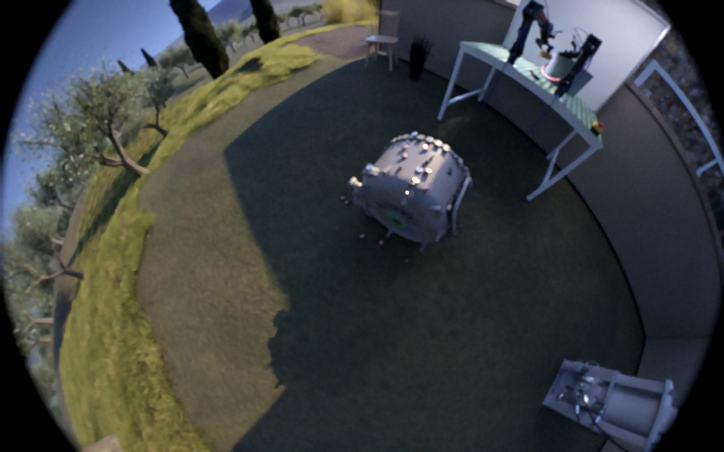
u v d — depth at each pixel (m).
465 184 0.664
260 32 6.056
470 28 1.105
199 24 2.683
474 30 1.093
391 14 1.375
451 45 1.459
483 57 0.735
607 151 0.693
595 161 0.868
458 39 1.326
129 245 0.994
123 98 1.168
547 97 0.575
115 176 3.759
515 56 0.573
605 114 0.547
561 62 0.486
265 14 5.040
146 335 0.685
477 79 1.574
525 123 1.440
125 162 2.215
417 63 1.602
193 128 1.773
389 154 0.759
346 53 2.352
